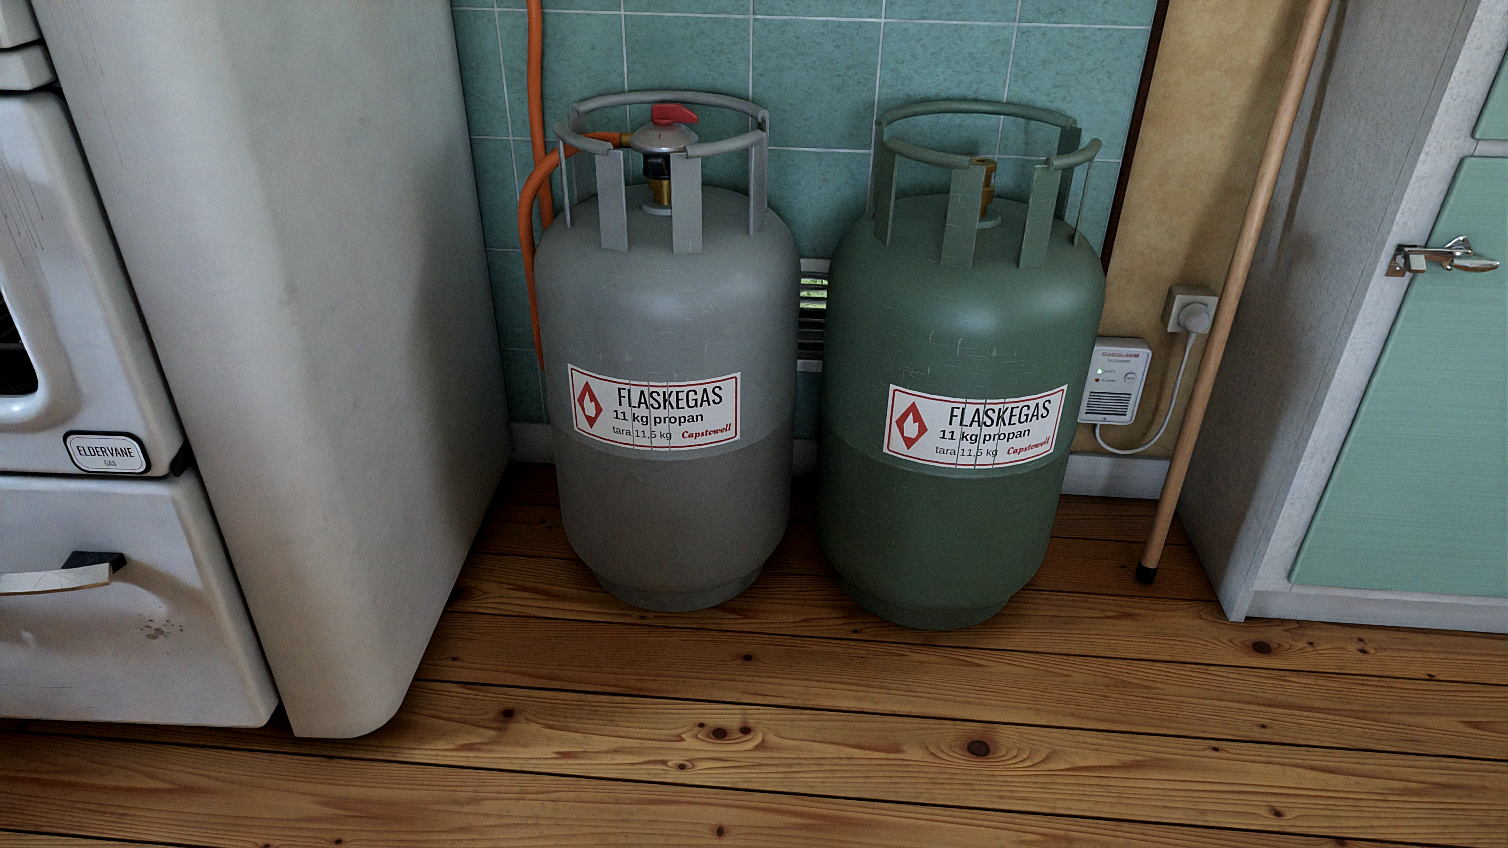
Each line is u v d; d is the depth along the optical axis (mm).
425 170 1068
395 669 1028
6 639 911
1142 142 1162
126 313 736
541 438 1455
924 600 1124
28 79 634
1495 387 976
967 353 946
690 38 1135
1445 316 941
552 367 1062
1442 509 1059
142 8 631
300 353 804
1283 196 1126
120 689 943
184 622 889
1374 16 958
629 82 1169
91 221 696
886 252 981
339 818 956
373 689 995
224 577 880
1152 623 1203
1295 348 1078
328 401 854
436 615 1150
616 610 1211
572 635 1173
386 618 1000
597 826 952
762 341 1017
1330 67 1037
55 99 663
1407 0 904
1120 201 1189
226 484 834
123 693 946
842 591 1246
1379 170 934
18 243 691
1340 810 978
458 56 1169
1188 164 1172
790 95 1161
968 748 1038
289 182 774
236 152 705
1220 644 1174
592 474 1088
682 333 966
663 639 1169
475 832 945
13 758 1012
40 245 691
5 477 813
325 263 840
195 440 810
